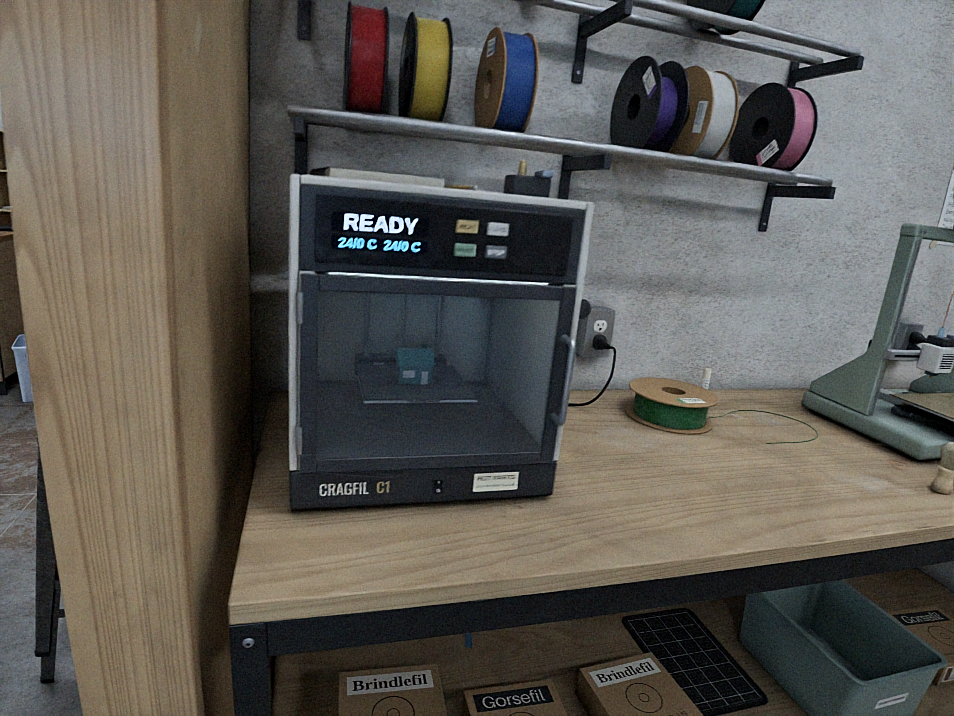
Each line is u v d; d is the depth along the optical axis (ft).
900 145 5.036
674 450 3.760
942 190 5.320
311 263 2.315
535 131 4.128
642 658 4.585
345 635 2.200
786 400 5.079
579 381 4.827
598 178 4.358
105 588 1.779
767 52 4.189
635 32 4.112
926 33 4.778
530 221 2.498
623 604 2.550
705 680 4.708
